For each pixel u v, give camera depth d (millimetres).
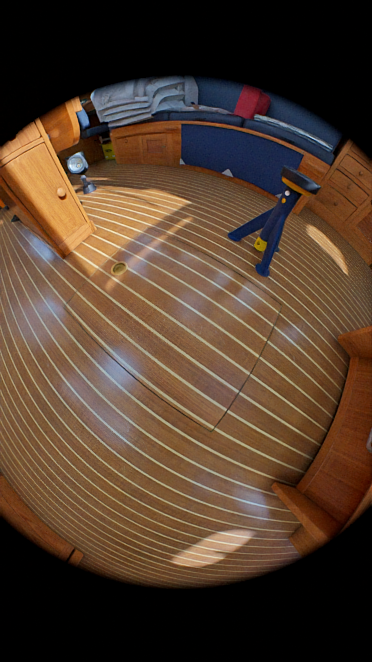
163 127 391
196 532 187
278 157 338
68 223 344
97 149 833
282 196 222
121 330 353
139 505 220
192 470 262
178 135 452
